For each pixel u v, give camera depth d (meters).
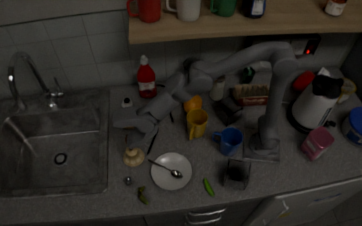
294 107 1.072
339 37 1.170
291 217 1.361
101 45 1.025
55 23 0.907
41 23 0.895
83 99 1.159
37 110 1.116
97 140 1.226
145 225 1.149
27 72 1.063
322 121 1.011
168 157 0.980
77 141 1.219
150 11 0.783
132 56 1.096
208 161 0.987
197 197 0.899
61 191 0.892
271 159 0.983
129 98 1.170
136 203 0.881
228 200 0.893
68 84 1.162
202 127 0.990
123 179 0.934
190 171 0.942
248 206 1.140
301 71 1.301
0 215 0.825
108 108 1.129
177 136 1.053
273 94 0.757
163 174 0.946
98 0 0.877
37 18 0.883
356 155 1.002
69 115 1.154
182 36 0.793
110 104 1.147
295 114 1.063
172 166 0.966
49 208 0.853
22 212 0.837
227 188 0.921
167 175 0.944
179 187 0.903
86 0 0.868
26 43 0.949
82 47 1.016
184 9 0.789
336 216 1.703
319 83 0.940
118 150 1.008
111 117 1.104
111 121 1.091
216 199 0.895
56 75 1.107
